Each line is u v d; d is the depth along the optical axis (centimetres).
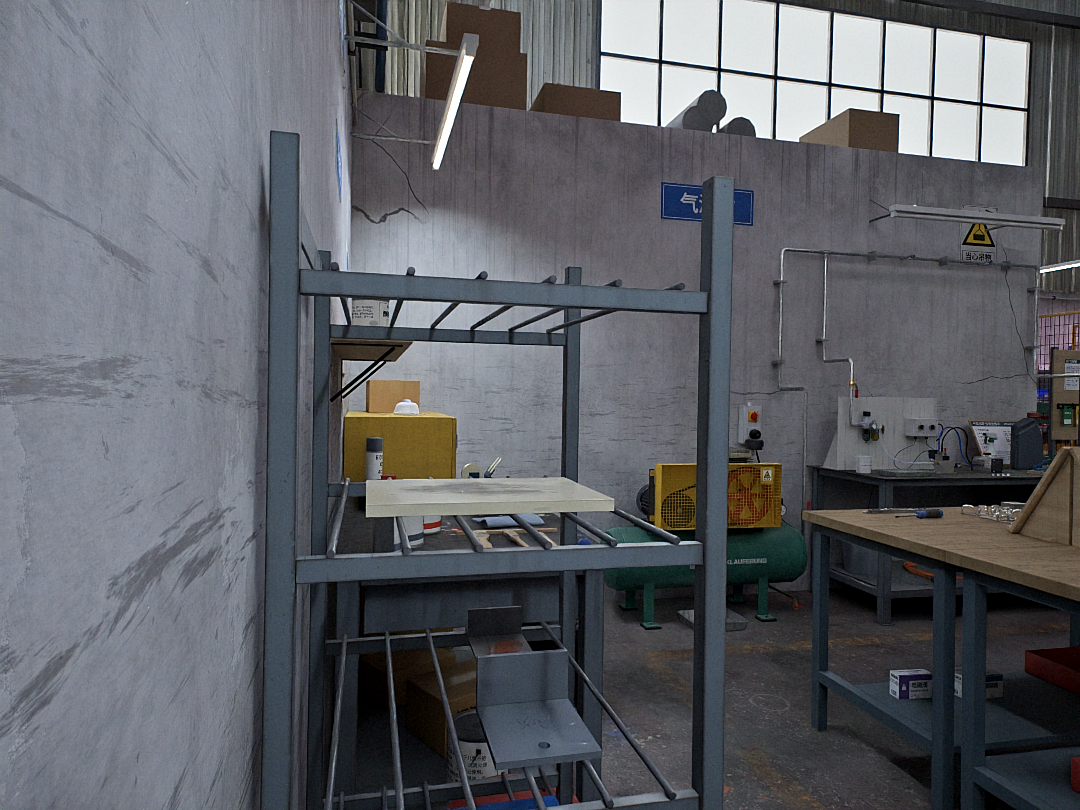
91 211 24.3
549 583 165.5
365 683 238.5
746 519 370.0
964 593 192.2
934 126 889.3
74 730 23.6
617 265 403.2
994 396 469.0
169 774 35.4
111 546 26.6
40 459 20.8
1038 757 195.7
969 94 901.1
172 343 34.4
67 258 22.4
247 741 59.1
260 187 61.3
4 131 18.6
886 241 446.9
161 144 32.3
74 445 23.1
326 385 110.2
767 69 831.3
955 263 459.9
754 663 314.8
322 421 110.1
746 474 374.3
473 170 382.1
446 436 288.2
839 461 409.8
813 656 255.5
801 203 431.7
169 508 34.3
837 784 218.3
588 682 96.0
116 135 26.6
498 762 73.3
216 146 43.7
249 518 57.7
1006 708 226.0
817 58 847.3
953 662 199.7
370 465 269.0
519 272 389.2
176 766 36.7
